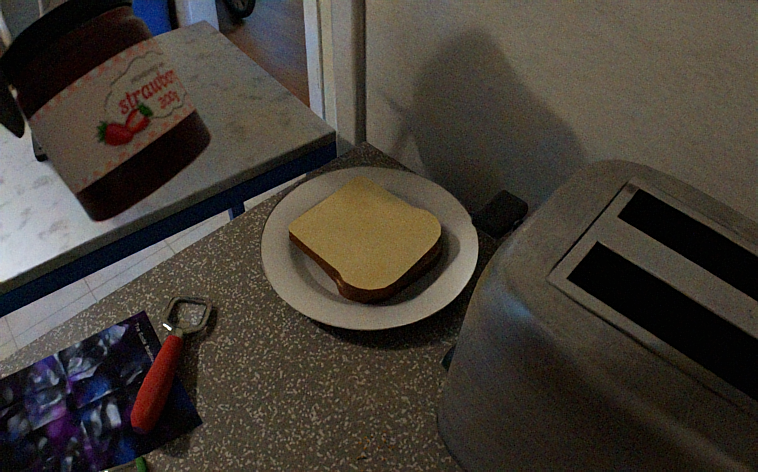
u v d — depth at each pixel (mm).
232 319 438
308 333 431
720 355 224
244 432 359
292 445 353
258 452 347
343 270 445
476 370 269
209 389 385
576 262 246
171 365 380
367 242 470
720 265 265
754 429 171
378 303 446
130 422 355
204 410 370
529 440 251
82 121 177
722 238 258
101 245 499
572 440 225
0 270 447
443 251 489
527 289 235
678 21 337
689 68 347
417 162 630
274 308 449
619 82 396
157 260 1641
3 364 378
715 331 222
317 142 625
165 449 342
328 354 416
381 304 442
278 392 387
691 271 239
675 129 376
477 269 486
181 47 801
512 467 277
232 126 637
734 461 164
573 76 426
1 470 305
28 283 461
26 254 466
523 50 452
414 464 344
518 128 496
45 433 336
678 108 367
